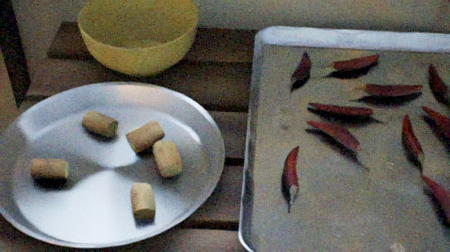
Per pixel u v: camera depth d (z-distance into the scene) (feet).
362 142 2.080
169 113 2.175
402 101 2.236
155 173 1.978
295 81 2.279
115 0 2.448
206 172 1.977
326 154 2.039
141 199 1.816
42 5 2.638
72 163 2.011
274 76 2.343
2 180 1.916
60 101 2.155
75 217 1.847
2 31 2.627
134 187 1.854
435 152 2.045
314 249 1.760
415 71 2.365
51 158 2.027
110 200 1.895
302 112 2.192
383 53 2.451
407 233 1.801
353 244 1.773
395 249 1.760
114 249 1.765
